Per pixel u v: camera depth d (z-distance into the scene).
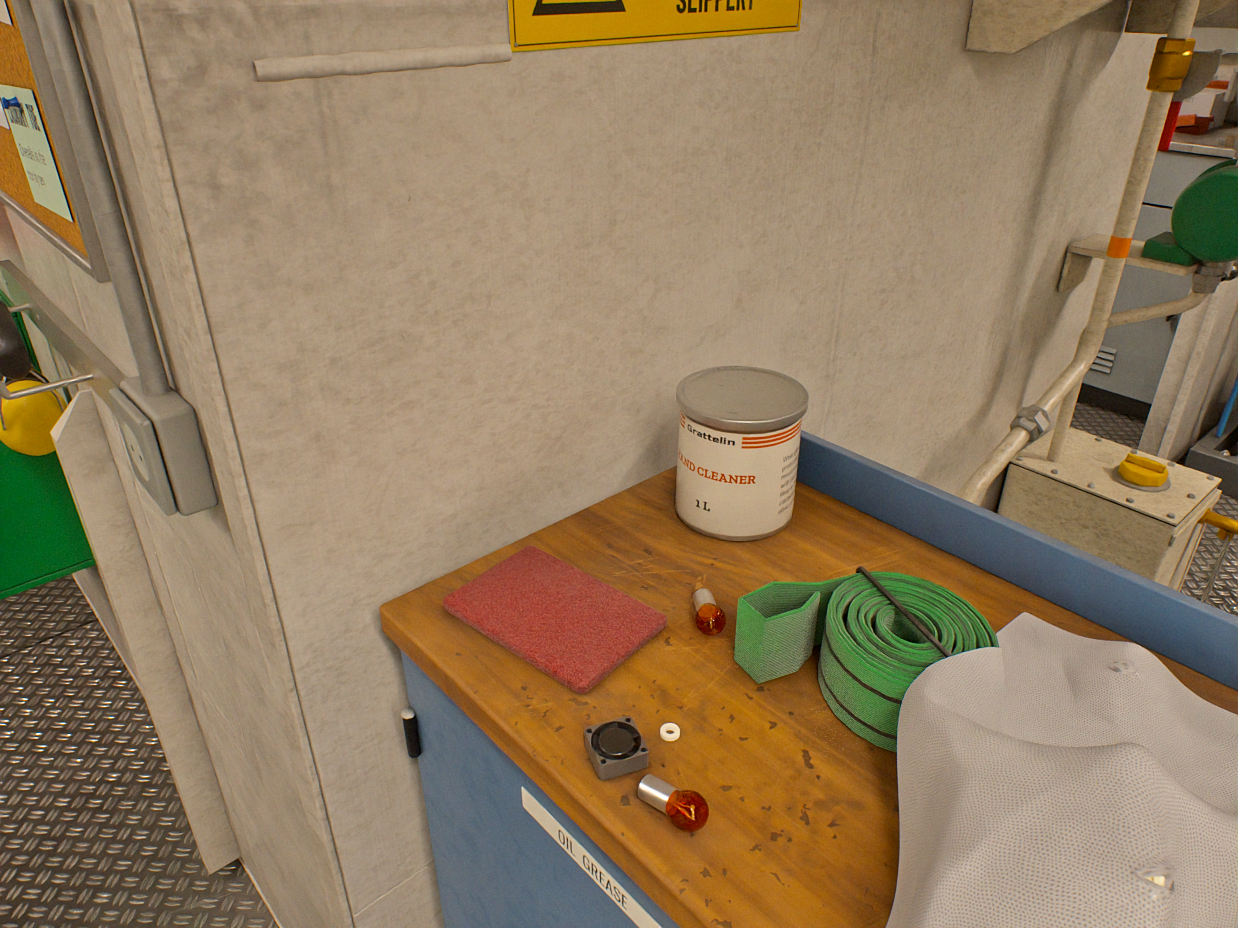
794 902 0.476
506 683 0.620
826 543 0.769
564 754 0.565
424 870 0.931
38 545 1.390
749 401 0.746
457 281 0.690
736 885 0.485
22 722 1.719
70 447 1.029
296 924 1.211
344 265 0.622
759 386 0.773
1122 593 0.651
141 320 0.664
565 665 0.623
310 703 0.746
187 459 0.689
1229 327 2.434
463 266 0.689
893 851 0.503
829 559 0.749
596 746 0.557
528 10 0.644
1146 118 1.234
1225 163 1.338
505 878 0.712
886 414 1.257
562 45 0.674
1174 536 1.434
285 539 0.671
